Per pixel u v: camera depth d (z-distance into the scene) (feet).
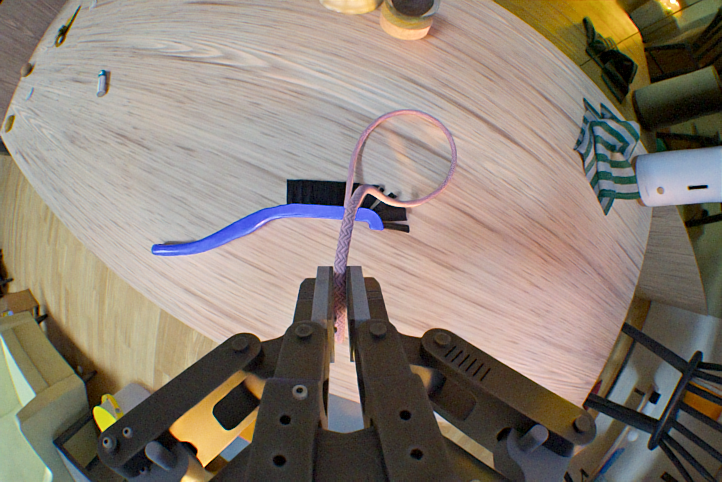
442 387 0.244
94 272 2.181
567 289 0.897
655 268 1.945
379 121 0.743
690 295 1.611
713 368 0.659
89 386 2.251
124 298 2.284
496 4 0.746
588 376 0.984
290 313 0.785
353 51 0.723
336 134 0.749
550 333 0.907
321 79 0.724
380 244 0.795
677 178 0.585
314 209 0.725
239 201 0.736
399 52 0.738
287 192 0.717
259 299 0.771
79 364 2.200
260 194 0.742
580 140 0.842
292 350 0.211
